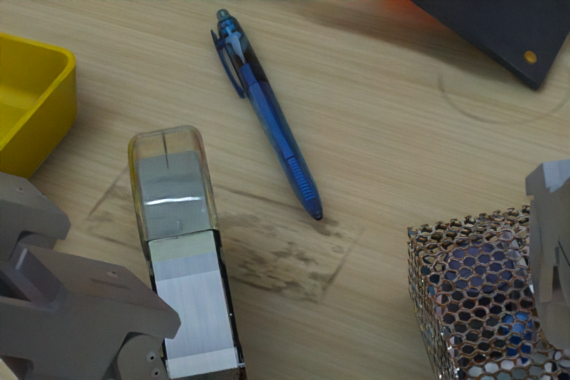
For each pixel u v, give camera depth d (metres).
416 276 0.463
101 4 0.637
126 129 0.569
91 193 0.543
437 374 0.454
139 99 0.583
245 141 0.557
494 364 0.430
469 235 0.507
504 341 0.433
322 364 0.469
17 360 0.308
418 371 0.463
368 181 0.533
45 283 0.307
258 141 0.556
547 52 0.572
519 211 0.464
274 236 0.516
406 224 0.514
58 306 0.299
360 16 0.612
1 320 0.290
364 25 0.607
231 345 0.416
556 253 0.275
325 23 0.610
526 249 0.499
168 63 0.599
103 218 0.532
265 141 0.556
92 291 0.306
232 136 0.560
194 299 0.429
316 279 0.498
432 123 0.555
